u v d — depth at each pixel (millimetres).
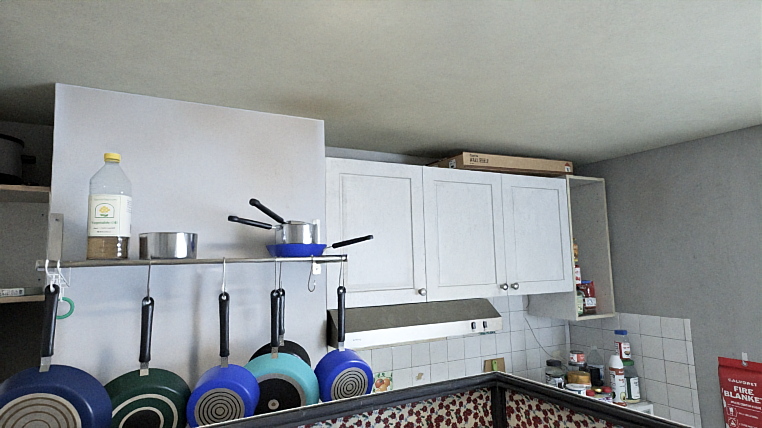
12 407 1008
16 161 1530
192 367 1447
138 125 1444
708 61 1324
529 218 2271
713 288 2123
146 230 1424
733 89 1557
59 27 1052
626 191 2496
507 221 2198
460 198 2076
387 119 1760
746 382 1971
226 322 1243
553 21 1069
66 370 1062
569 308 2393
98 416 1059
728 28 1137
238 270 1542
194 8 980
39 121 1705
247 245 1565
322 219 1706
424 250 1953
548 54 1240
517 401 1272
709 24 1114
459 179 2084
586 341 2678
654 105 1691
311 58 1223
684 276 2231
